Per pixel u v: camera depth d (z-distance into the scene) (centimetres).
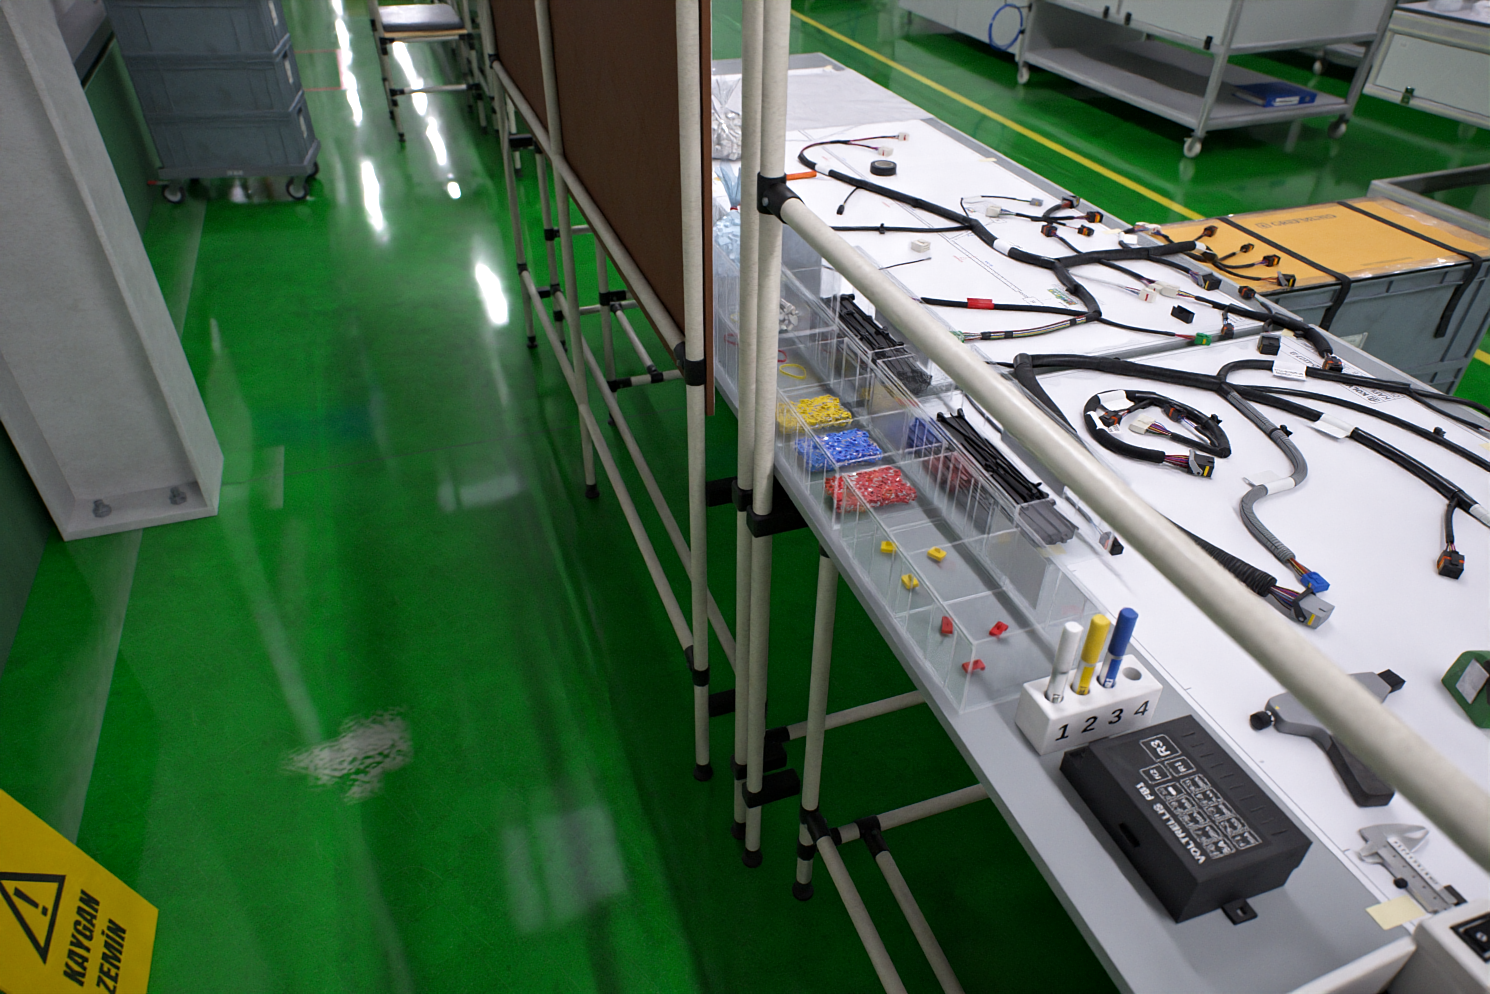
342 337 362.1
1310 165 534.2
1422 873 86.3
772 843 193.7
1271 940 81.9
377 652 234.0
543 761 208.9
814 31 796.6
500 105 308.7
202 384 333.1
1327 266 218.1
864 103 285.3
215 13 422.5
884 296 89.3
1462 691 101.8
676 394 333.1
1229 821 83.3
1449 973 70.8
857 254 95.8
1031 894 186.1
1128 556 121.3
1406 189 448.7
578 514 278.4
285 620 242.4
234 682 226.1
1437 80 403.5
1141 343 166.9
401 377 339.3
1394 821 91.3
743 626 161.0
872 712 201.8
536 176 508.0
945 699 102.1
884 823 180.3
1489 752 98.0
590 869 188.7
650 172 158.0
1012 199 221.5
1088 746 89.4
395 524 273.5
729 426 317.2
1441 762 47.2
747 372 132.9
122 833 194.6
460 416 319.6
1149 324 172.7
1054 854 87.8
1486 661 99.0
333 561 260.5
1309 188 505.0
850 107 281.7
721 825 196.8
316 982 171.3
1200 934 82.1
